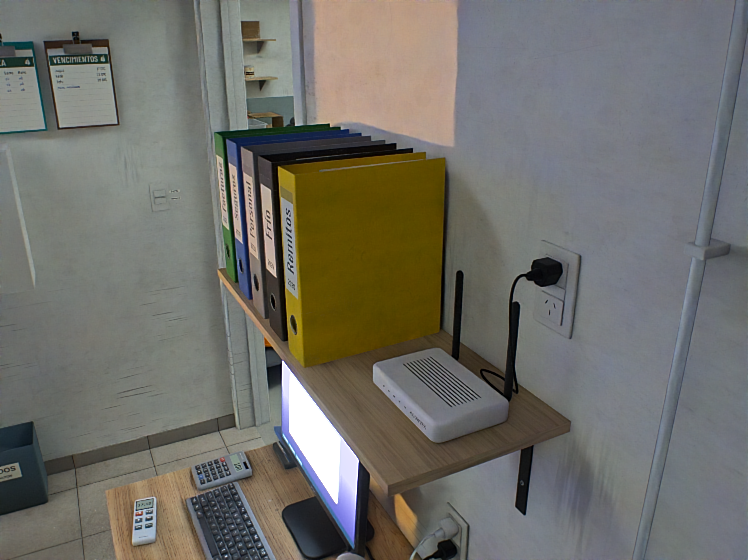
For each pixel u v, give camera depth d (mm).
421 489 1343
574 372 847
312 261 959
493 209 949
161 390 2894
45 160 2369
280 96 6827
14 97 2237
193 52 2485
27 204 2390
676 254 669
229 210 1306
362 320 1041
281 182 956
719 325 636
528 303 912
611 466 812
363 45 1236
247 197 1149
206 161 2650
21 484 2521
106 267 2603
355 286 1013
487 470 1090
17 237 2233
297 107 1590
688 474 702
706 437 672
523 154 866
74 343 2643
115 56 2363
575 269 803
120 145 2475
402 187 997
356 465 1194
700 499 692
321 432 1349
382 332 1070
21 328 2525
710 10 585
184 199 2660
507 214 921
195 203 2687
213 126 2570
